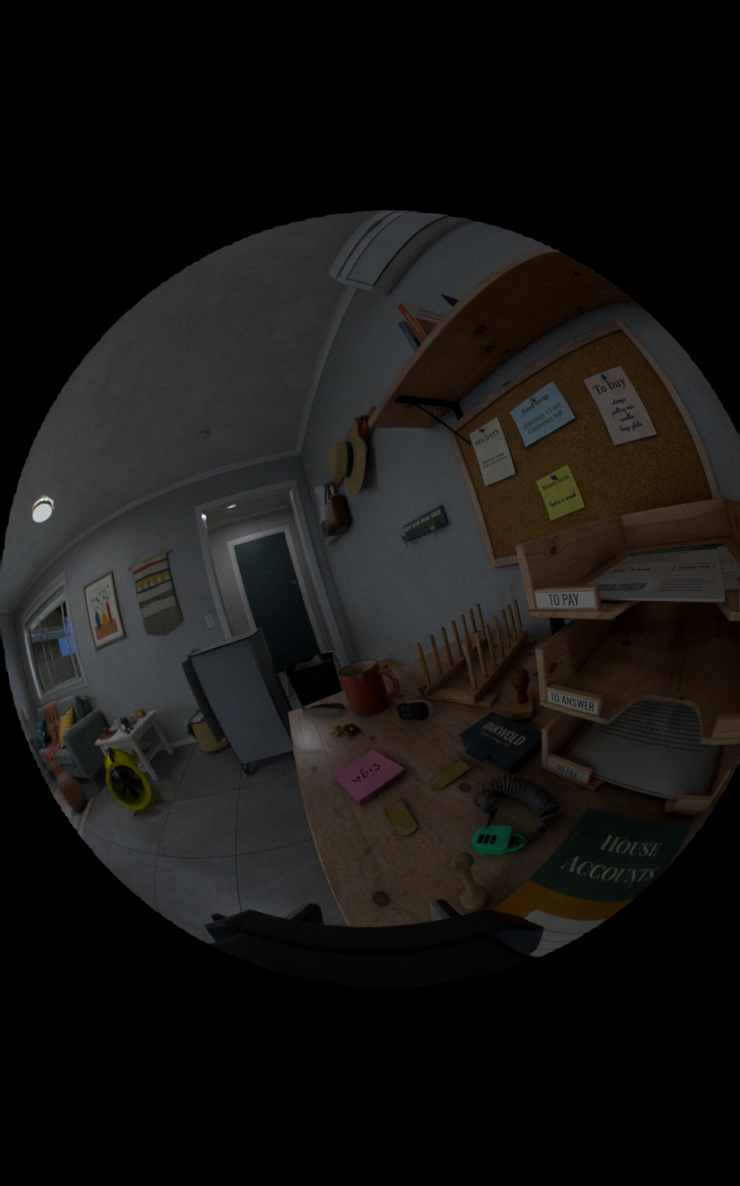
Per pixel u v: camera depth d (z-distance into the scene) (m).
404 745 0.370
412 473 0.891
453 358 0.387
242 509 3.294
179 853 0.539
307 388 1.458
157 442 1.190
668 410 0.143
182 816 0.862
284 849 0.744
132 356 0.329
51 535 0.826
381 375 0.812
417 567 1.073
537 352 0.318
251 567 3.614
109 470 1.028
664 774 0.100
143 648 1.742
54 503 0.623
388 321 0.618
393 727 0.430
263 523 3.681
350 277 0.405
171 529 1.879
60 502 0.705
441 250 0.208
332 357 1.096
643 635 0.224
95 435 0.606
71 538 1.217
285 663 3.784
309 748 0.418
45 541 0.761
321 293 0.618
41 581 0.929
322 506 2.123
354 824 0.231
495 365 0.412
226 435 1.609
